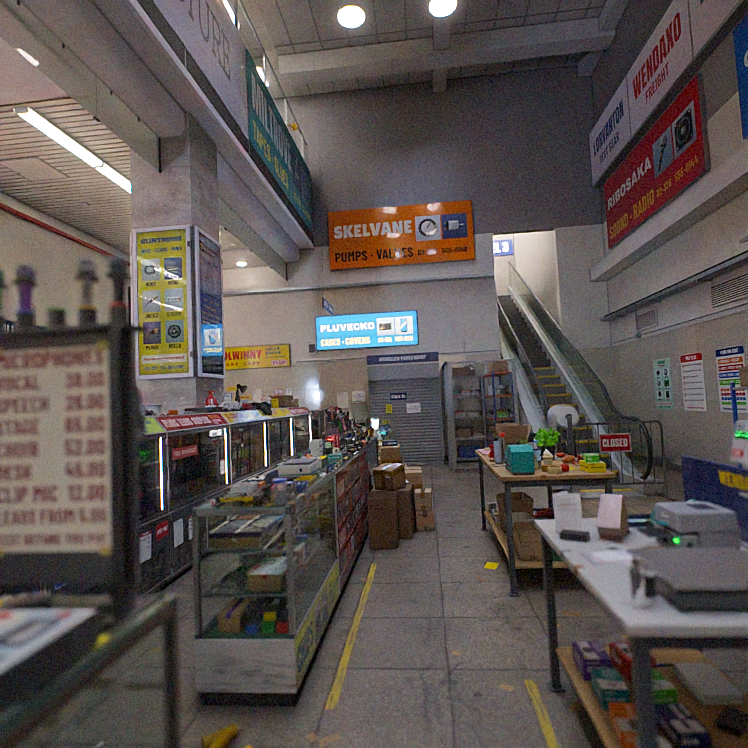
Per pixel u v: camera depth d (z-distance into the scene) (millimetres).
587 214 10823
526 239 13761
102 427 1170
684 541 1774
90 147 6132
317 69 10172
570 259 10808
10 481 1187
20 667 813
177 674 1245
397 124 11374
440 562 4170
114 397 1142
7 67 4598
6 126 5608
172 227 5865
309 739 2045
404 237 11143
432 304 11066
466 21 9595
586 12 9500
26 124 5588
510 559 3421
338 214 11330
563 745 1941
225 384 11460
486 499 6616
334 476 3449
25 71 4663
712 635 1272
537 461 3692
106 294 9518
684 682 1979
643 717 1301
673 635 1281
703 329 7141
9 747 752
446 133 11244
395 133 11367
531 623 2985
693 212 6754
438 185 11198
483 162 11121
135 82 5001
